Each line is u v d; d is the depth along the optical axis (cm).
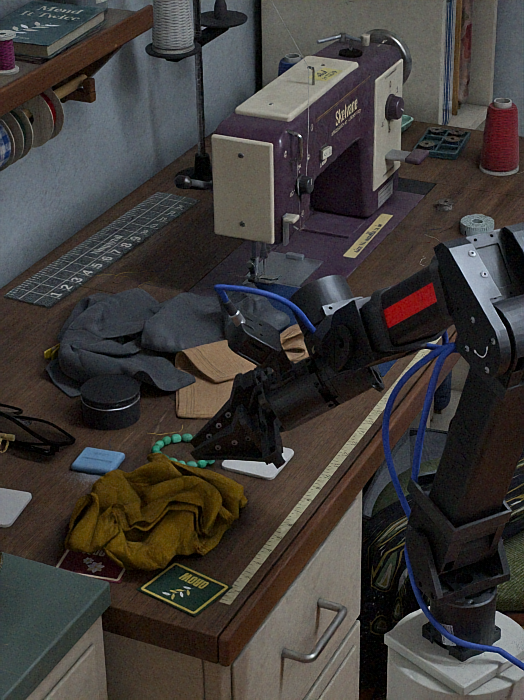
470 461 139.9
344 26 277.7
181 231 239.7
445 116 288.5
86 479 181.7
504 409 134.8
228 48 279.0
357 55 232.4
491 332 129.0
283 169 208.4
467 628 150.4
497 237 135.1
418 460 145.9
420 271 140.3
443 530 145.5
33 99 210.0
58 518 175.1
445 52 282.7
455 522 145.1
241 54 284.2
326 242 236.7
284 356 160.6
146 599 162.4
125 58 247.4
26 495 178.3
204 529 168.8
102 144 246.1
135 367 194.1
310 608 182.2
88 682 158.6
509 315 129.4
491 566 152.2
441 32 270.7
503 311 129.7
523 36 299.4
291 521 173.9
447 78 285.3
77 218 243.5
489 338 129.5
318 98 217.1
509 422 136.6
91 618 156.3
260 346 157.7
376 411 193.7
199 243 235.9
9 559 161.8
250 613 160.9
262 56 287.0
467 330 132.1
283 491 179.0
